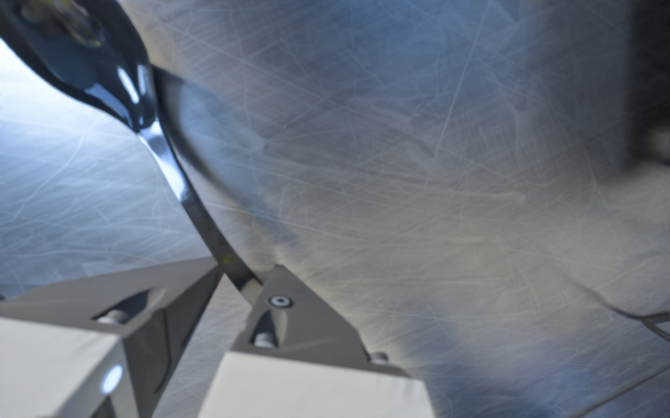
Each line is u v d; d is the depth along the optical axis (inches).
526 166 5.50
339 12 3.88
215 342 5.44
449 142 4.96
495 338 7.27
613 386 9.64
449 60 4.44
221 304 5.16
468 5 4.21
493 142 5.15
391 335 6.41
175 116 3.91
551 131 5.33
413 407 1.99
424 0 4.05
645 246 7.22
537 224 6.13
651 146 6.02
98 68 3.46
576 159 5.71
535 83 4.90
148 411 2.73
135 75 3.53
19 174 3.77
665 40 5.15
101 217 4.18
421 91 4.52
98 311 2.40
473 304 6.62
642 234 7.02
